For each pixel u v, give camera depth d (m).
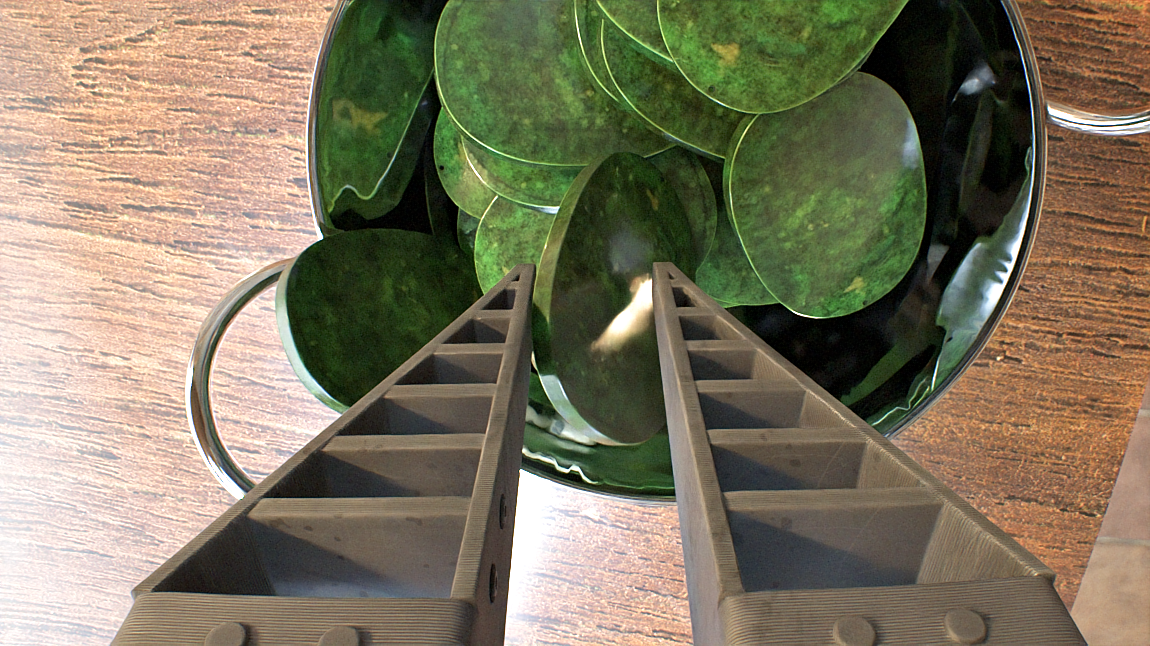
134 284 0.275
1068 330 0.242
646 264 0.175
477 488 0.096
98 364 0.290
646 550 0.290
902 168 0.189
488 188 0.212
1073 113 0.164
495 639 0.094
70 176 0.263
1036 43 0.214
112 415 0.298
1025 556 0.084
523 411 0.133
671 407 0.128
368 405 0.114
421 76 0.213
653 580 0.295
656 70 0.175
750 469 0.108
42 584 0.338
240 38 0.239
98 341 0.286
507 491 0.109
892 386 0.207
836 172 0.184
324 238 0.188
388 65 0.202
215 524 0.089
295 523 0.092
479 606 0.082
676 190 0.195
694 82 0.162
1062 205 0.229
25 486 0.318
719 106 0.180
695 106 0.178
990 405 0.254
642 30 0.167
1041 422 0.255
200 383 0.177
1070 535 0.269
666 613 0.300
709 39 0.159
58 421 0.303
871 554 0.098
